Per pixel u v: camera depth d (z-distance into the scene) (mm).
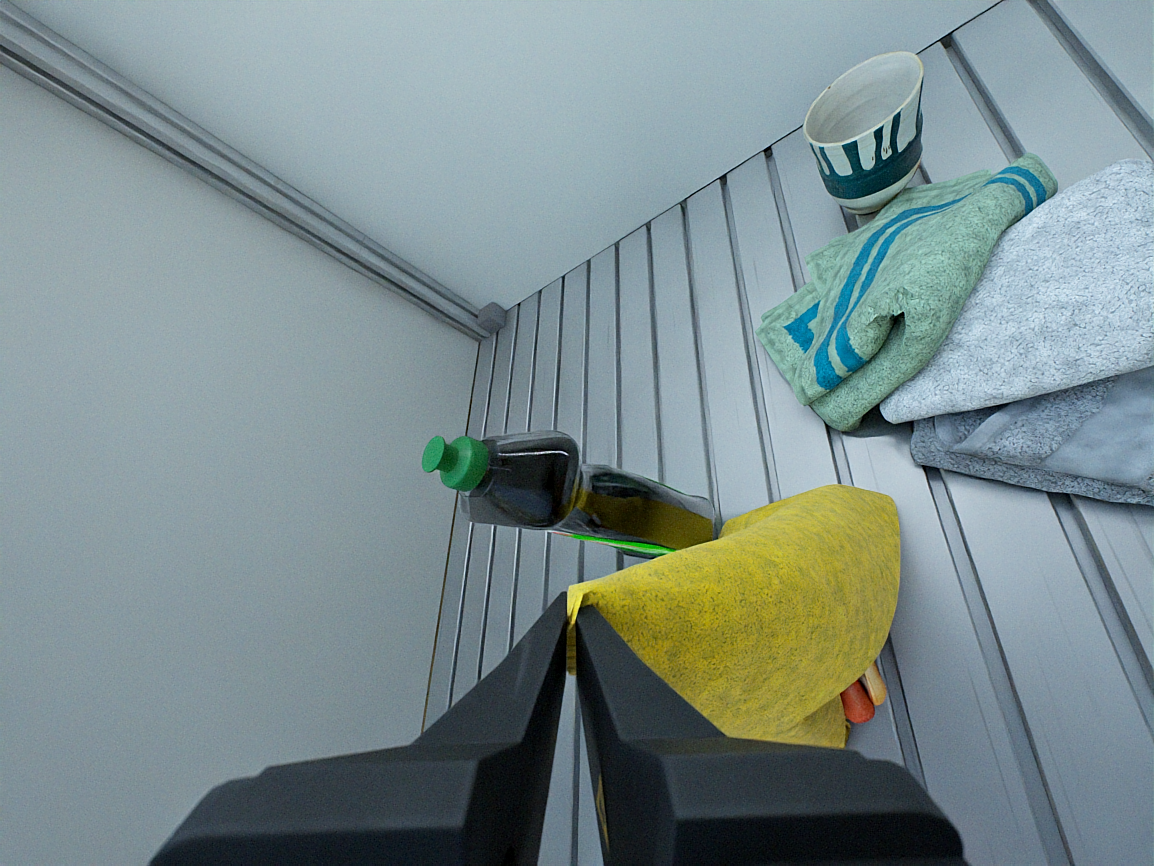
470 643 550
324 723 476
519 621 506
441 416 698
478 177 533
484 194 555
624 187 542
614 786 65
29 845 316
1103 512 240
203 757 396
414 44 407
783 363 374
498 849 51
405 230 612
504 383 699
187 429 441
